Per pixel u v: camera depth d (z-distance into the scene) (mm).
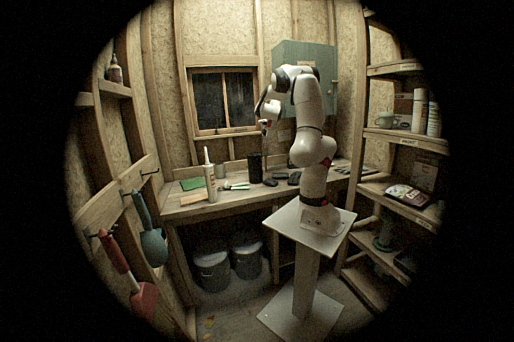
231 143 1357
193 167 1300
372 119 1212
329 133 1655
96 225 318
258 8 1124
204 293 1234
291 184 1068
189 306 1081
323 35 1387
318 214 697
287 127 1534
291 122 1532
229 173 1365
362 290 1036
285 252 1352
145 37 945
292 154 629
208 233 1523
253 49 1262
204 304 1145
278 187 1059
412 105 756
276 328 956
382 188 922
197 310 1098
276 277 1258
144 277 568
